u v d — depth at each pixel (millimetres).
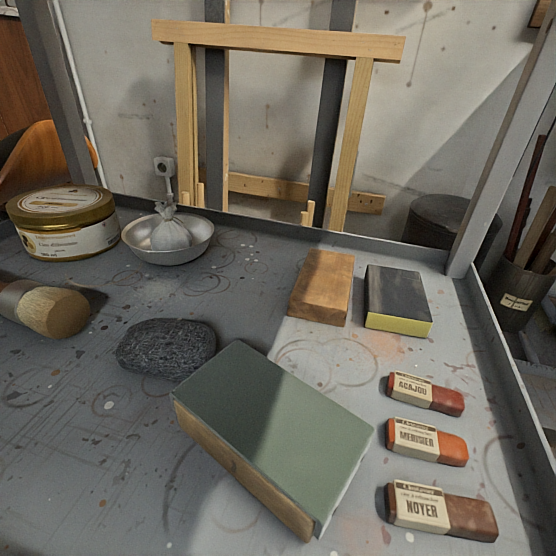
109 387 270
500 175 369
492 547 197
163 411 256
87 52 1126
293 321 353
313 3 898
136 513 199
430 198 935
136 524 194
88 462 221
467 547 196
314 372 298
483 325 357
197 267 428
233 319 349
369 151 1067
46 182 652
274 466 189
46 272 396
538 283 931
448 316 379
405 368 309
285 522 196
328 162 986
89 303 355
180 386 230
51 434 235
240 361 252
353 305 384
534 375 894
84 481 211
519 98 329
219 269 428
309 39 830
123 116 1220
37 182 624
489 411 276
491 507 205
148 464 223
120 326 329
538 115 331
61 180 699
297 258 465
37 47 425
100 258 429
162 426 246
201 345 282
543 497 216
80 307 310
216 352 309
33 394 260
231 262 444
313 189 1031
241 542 191
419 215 885
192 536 191
